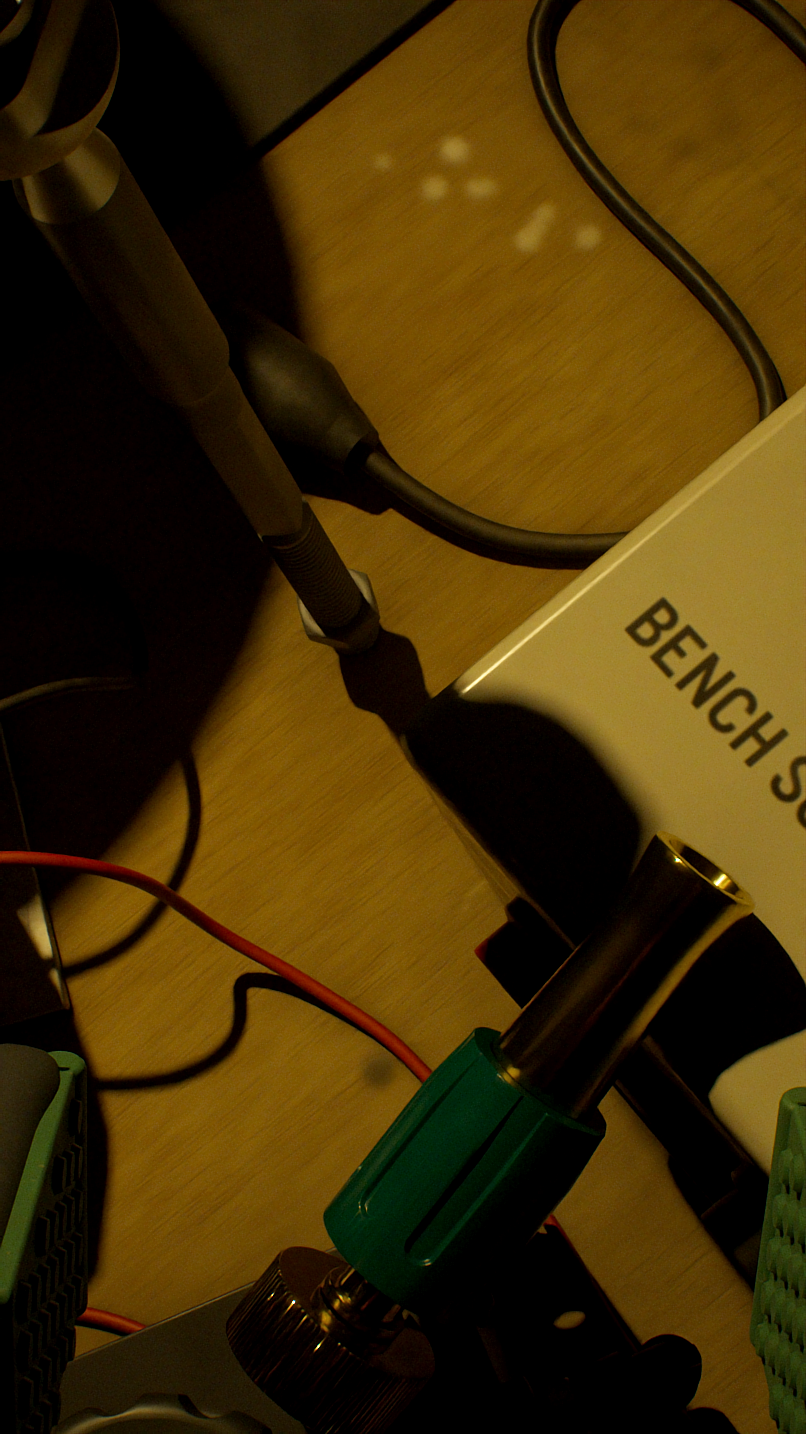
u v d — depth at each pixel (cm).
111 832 60.0
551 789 43.0
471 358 61.5
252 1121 57.7
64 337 63.4
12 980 59.1
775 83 62.0
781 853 42.1
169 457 62.1
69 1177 20.3
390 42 63.7
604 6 63.3
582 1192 56.1
